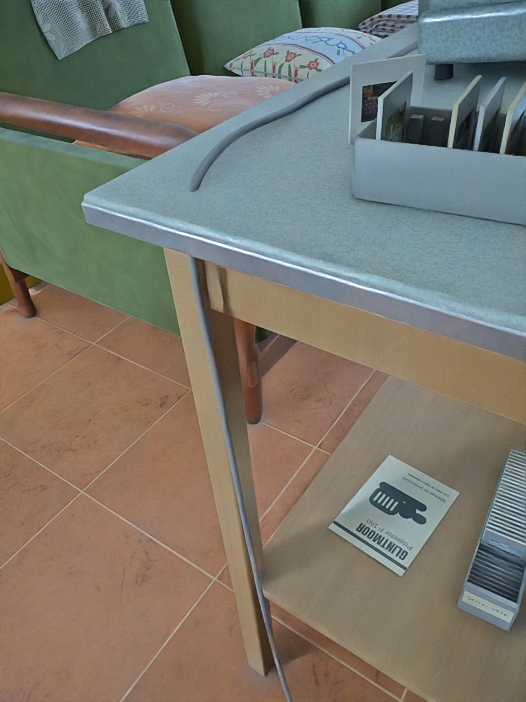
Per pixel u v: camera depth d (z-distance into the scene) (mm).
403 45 582
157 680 833
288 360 1358
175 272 392
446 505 728
